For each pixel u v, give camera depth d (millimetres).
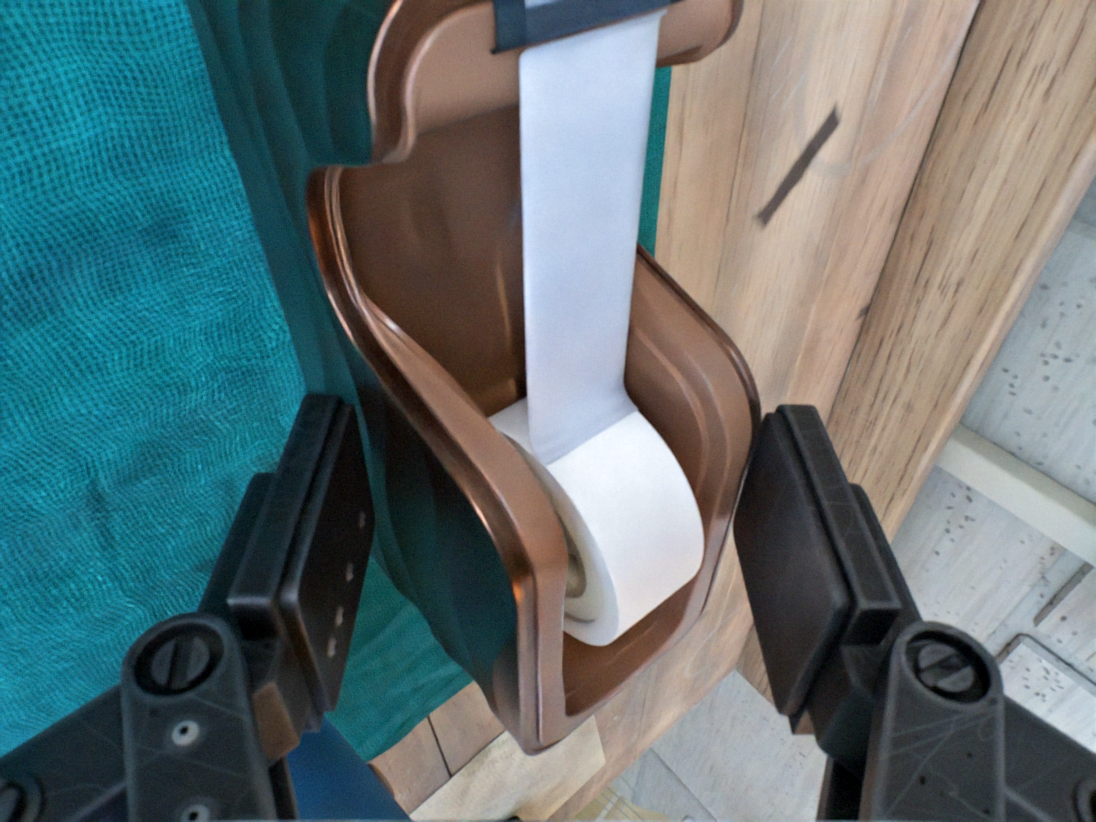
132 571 138
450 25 65
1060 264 271
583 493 109
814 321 284
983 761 76
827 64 193
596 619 122
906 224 279
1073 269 268
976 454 325
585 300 99
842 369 336
